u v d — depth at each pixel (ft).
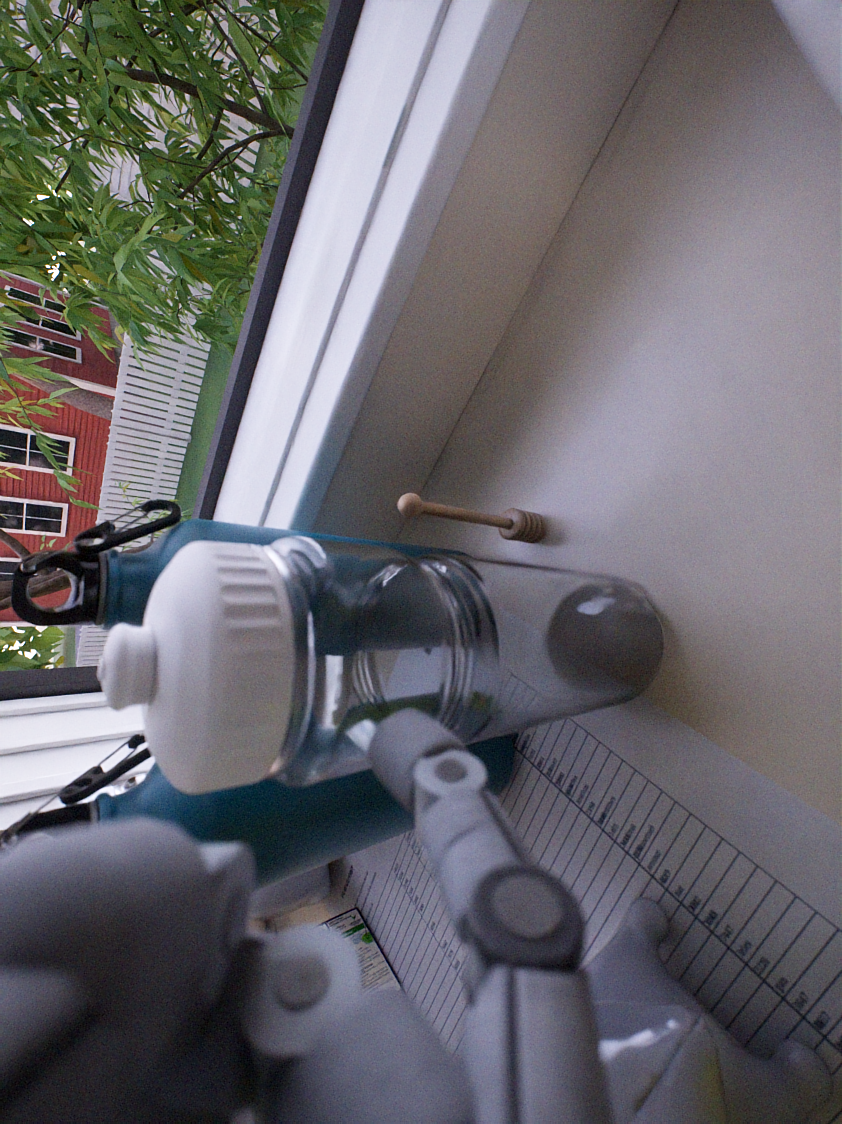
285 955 0.176
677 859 0.734
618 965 0.670
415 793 0.278
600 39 0.785
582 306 0.926
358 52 0.995
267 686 0.336
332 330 0.950
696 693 0.729
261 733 0.340
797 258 0.658
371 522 1.263
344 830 0.698
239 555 0.376
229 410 1.433
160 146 16.041
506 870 0.211
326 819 0.675
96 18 3.790
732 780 0.683
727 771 0.689
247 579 0.357
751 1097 0.538
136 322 3.904
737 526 0.699
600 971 0.671
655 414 0.803
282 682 0.341
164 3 3.969
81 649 27.794
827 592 0.614
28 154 4.033
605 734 0.839
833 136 0.632
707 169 0.757
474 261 0.934
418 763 0.287
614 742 0.825
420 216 0.771
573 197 0.946
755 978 0.646
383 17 0.906
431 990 1.142
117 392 20.276
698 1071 0.446
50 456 5.219
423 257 0.821
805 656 0.628
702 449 0.742
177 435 22.592
